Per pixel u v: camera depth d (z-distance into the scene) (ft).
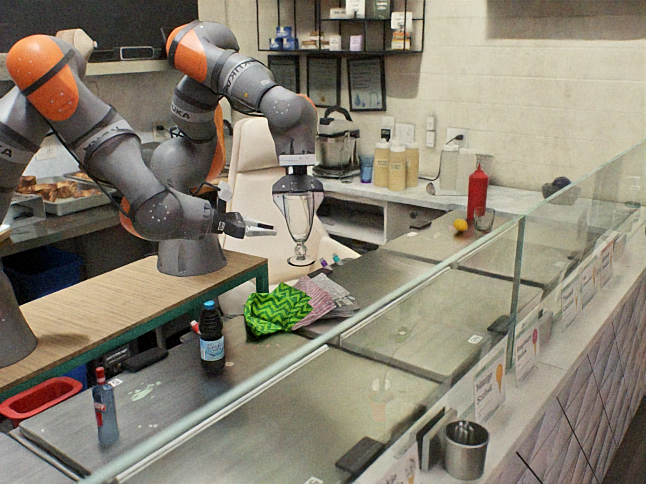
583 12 9.155
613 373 6.984
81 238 10.994
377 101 11.519
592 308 5.886
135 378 4.832
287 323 5.632
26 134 4.669
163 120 12.363
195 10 12.579
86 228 8.583
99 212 9.117
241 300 9.001
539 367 4.861
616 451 8.284
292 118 5.239
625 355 7.434
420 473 3.703
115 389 4.685
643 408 9.628
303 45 11.552
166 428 4.220
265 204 10.118
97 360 9.807
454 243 7.860
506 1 9.764
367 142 11.933
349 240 12.659
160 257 7.081
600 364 6.282
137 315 5.983
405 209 10.056
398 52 10.349
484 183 8.623
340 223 11.502
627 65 8.986
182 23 12.382
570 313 5.512
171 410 4.421
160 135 12.358
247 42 13.081
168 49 5.817
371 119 11.753
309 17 12.010
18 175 4.869
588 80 9.345
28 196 9.159
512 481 4.435
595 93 9.330
